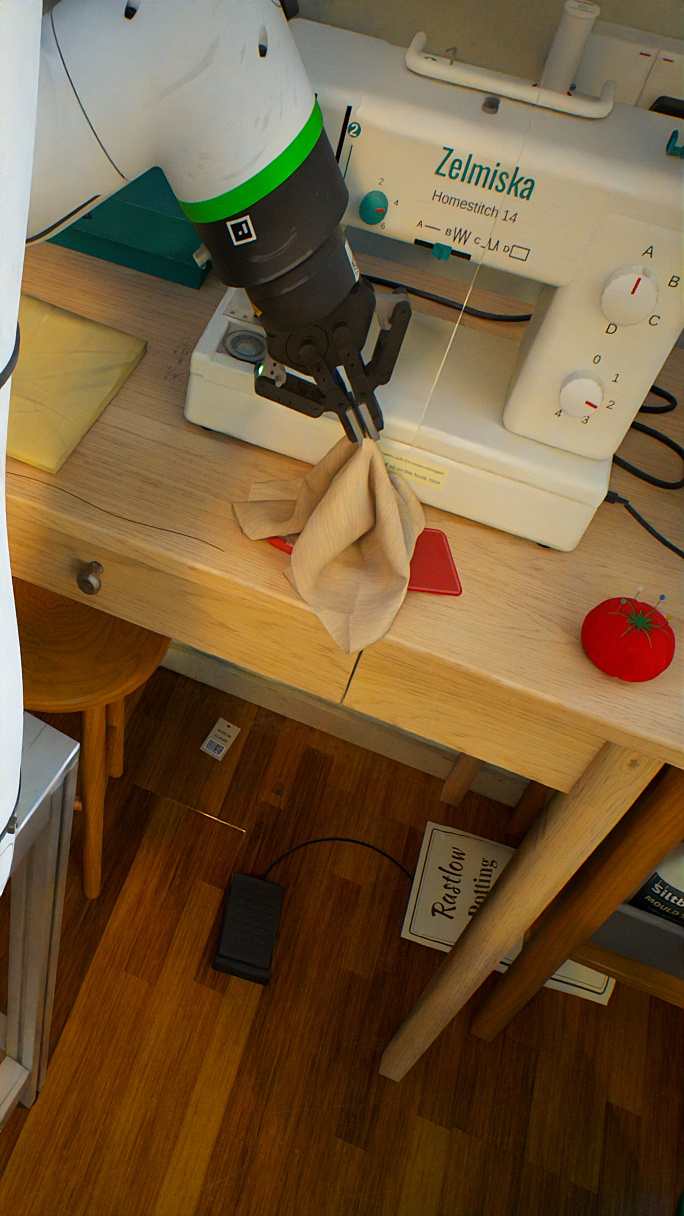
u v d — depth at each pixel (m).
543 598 0.909
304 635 0.953
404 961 1.534
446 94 0.794
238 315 0.986
